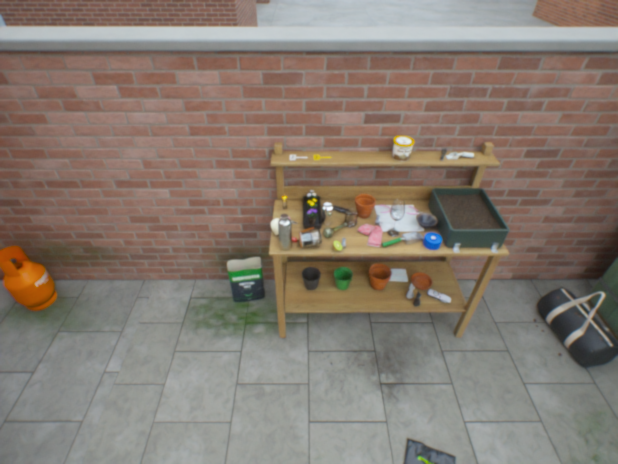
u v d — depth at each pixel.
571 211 2.521
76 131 2.124
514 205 2.486
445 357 2.450
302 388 2.286
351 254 1.995
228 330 2.606
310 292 2.507
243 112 2.054
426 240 2.000
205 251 2.758
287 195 2.342
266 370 2.377
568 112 2.061
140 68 1.897
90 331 2.601
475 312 2.729
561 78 1.936
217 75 1.921
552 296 2.581
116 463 1.970
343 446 2.035
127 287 2.908
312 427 2.111
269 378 2.336
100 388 2.285
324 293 2.500
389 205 2.320
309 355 2.460
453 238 1.974
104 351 2.479
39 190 2.394
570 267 2.889
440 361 2.427
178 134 2.136
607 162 2.270
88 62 1.876
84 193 2.408
